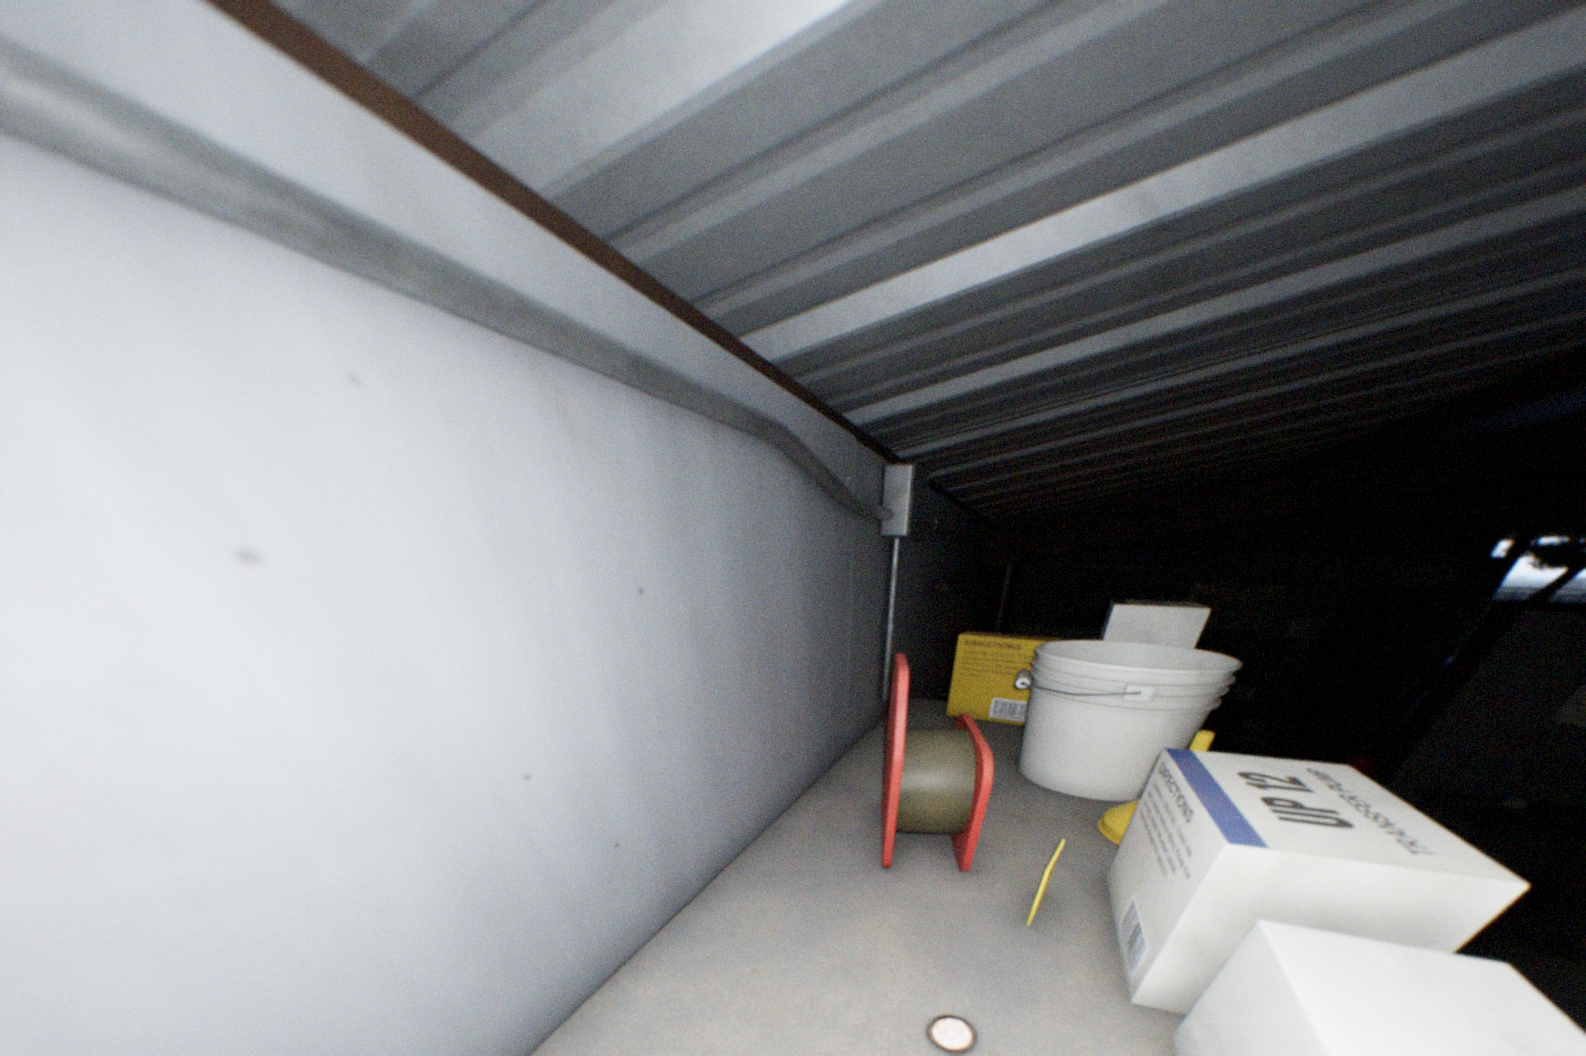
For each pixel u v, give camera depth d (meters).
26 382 0.146
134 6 0.148
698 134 0.284
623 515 0.357
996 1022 0.419
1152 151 0.353
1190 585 5.932
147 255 0.159
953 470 1.299
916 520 0.904
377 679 0.242
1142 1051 0.397
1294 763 0.474
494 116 0.278
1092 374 0.769
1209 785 0.422
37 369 0.147
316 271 0.194
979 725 1.176
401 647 0.248
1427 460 2.058
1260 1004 0.302
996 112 0.302
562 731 0.349
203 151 0.151
